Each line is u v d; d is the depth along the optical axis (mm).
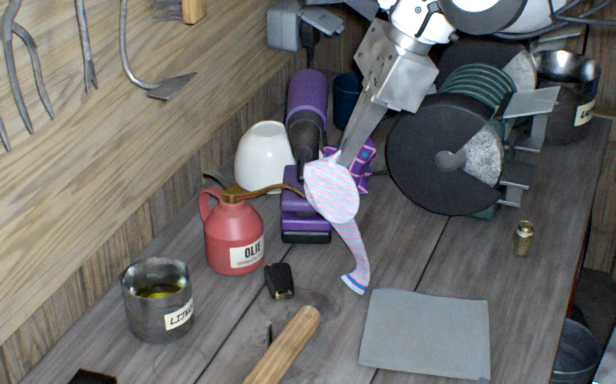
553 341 1128
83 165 1088
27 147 978
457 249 1295
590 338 2153
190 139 1344
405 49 1039
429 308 1174
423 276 1242
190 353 1112
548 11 951
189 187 1514
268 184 1412
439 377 1075
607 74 2296
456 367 1081
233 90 1454
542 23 969
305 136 1148
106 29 1075
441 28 1016
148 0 1152
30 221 1010
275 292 1192
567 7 945
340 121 1582
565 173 1473
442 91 1328
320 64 2014
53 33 980
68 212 1078
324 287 1221
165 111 1254
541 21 960
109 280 1325
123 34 1071
